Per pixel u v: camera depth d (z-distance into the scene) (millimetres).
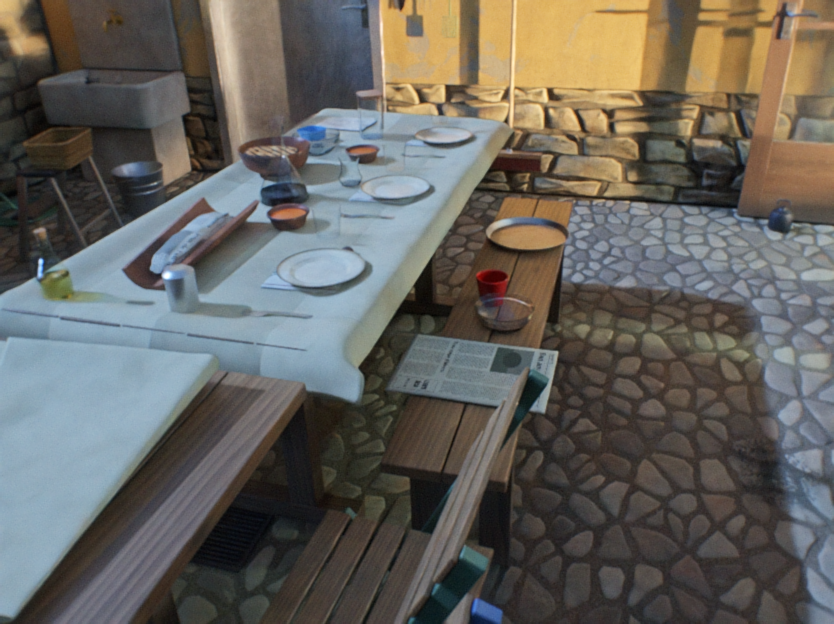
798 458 2248
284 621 1240
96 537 1035
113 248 1913
